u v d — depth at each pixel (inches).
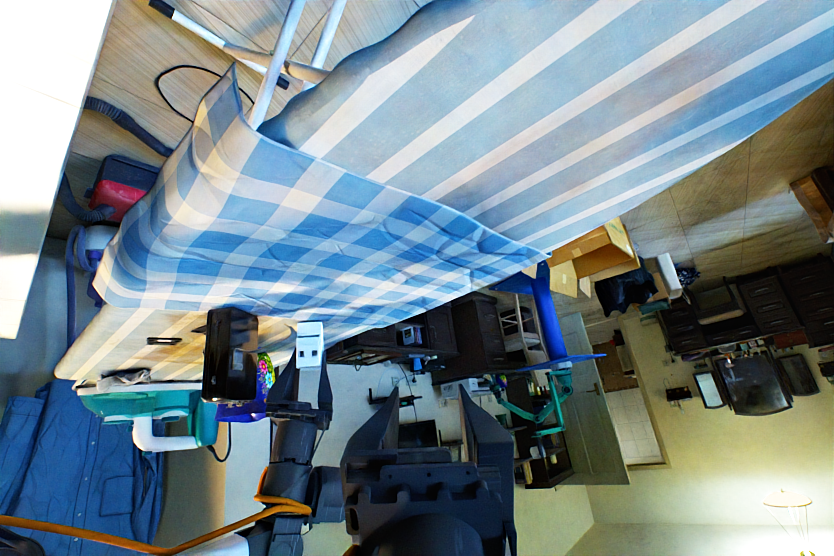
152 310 17.52
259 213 11.52
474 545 6.78
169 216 11.28
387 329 105.79
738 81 9.34
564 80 8.55
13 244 12.18
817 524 151.73
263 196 10.71
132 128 46.62
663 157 12.03
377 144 9.59
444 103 8.67
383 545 7.03
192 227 11.48
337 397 104.21
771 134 70.88
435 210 12.95
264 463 50.35
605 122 10.08
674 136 11.08
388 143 9.62
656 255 127.35
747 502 167.44
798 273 159.89
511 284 131.06
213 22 37.98
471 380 128.53
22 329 60.56
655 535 173.41
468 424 8.94
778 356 170.44
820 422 157.29
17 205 10.51
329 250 14.52
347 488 7.28
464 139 9.90
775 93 9.94
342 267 16.15
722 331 172.66
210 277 15.14
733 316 169.04
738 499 169.67
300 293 18.21
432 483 7.28
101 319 18.11
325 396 20.40
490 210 13.57
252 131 8.67
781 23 7.89
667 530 176.76
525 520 154.74
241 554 16.20
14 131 8.29
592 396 179.45
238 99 9.05
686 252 129.30
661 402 197.21
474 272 19.09
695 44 8.11
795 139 73.65
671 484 187.35
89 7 6.30
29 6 6.13
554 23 7.21
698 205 95.52
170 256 12.88
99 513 50.27
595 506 207.77
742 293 170.46
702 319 171.64
